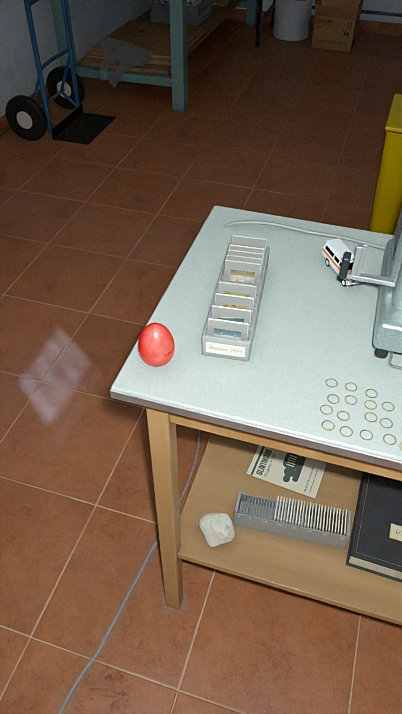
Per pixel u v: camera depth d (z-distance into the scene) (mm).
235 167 2659
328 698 1114
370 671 1148
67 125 2966
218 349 713
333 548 1065
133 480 1467
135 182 2558
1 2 2681
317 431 642
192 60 3699
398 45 3932
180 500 1389
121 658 1166
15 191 2503
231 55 3768
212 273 849
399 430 643
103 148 2798
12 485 1455
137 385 691
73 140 2850
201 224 2314
